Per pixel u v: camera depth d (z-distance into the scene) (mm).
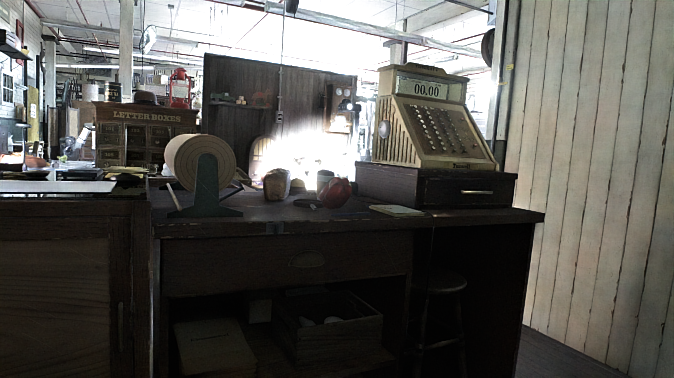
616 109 2070
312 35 8287
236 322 1324
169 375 1074
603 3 2125
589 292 2190
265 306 1436
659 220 1883
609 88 2102
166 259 875
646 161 1938
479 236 1672
